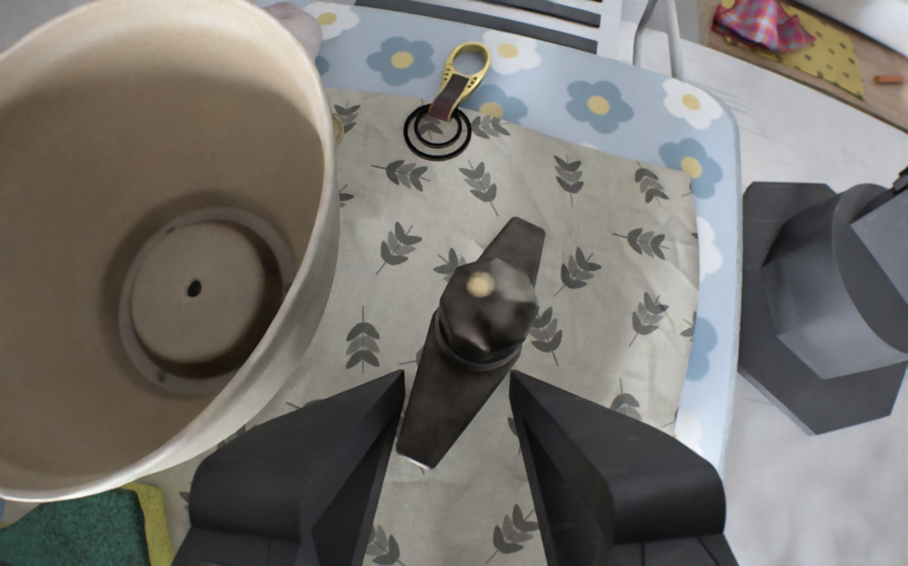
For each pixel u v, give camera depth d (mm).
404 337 206
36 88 141
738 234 229
